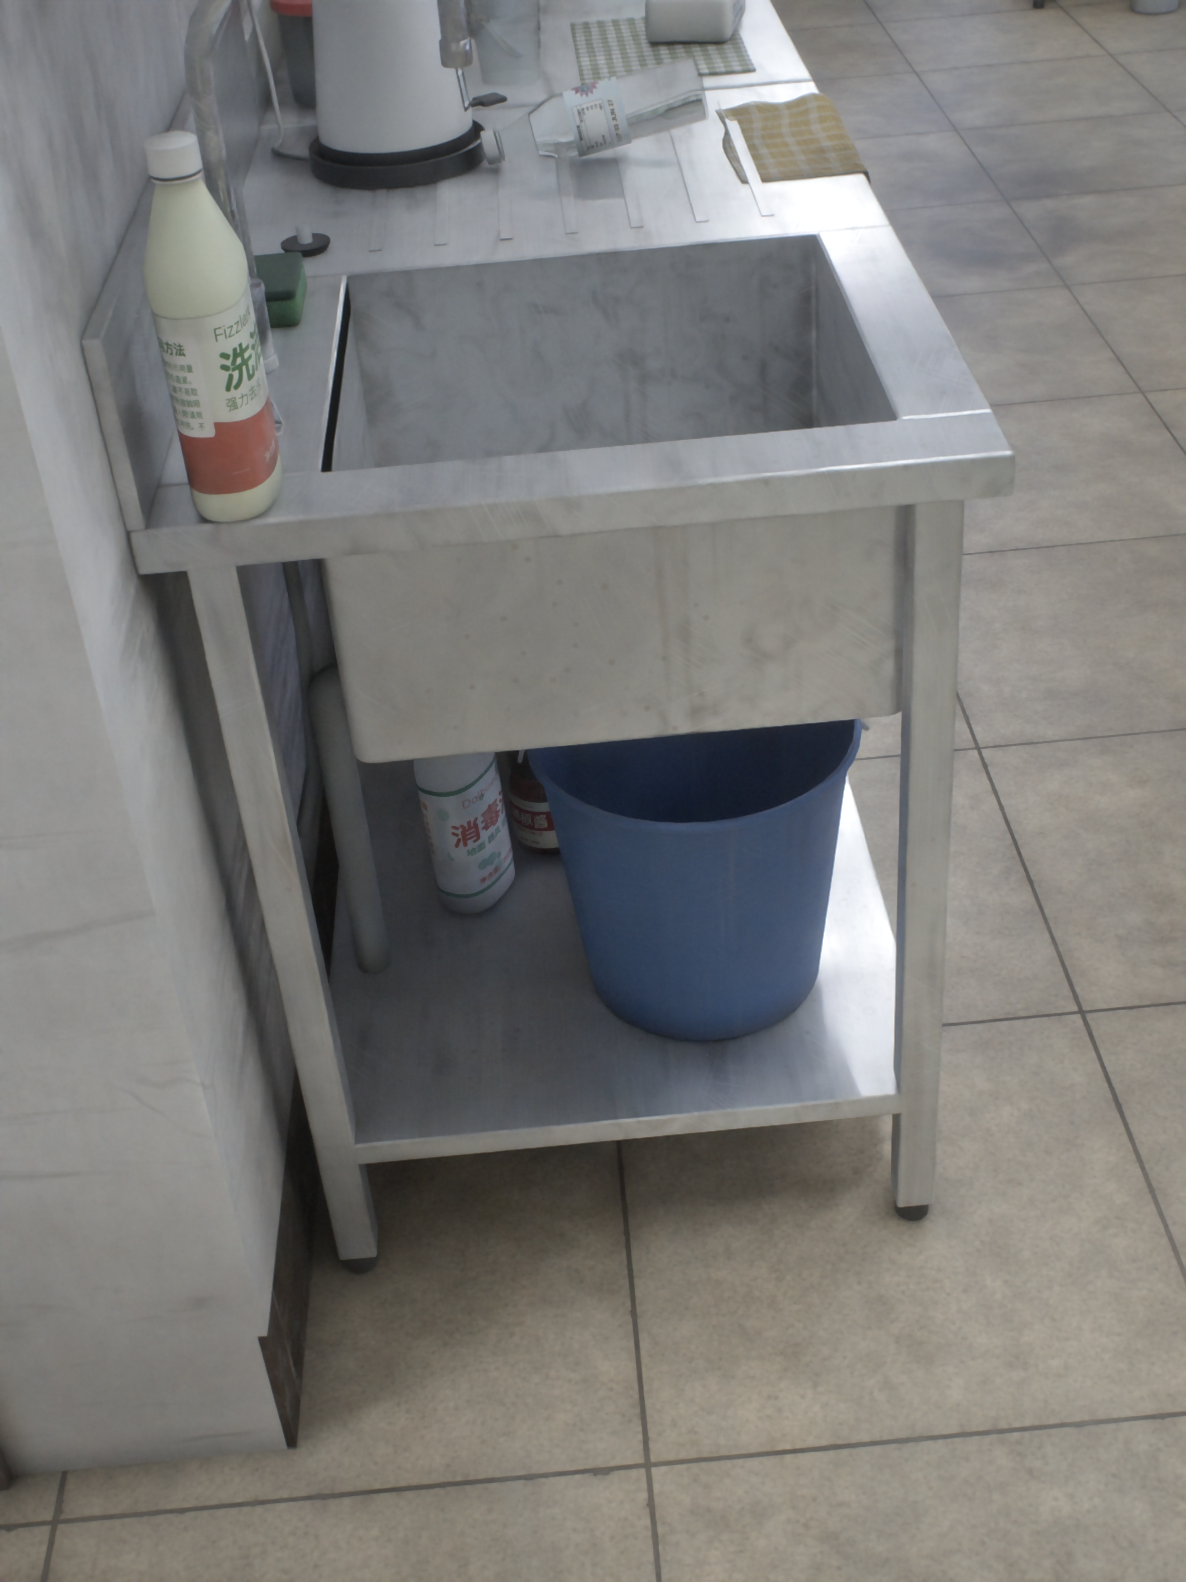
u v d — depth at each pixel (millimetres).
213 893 1519
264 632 1890
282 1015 1789
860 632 1481
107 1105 1414
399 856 2056
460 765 1864
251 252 1545
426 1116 1735
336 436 1518
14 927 1313
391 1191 1894
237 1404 1619
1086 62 4857
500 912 1966
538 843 2020
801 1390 1671
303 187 1921
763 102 2030
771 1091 1731
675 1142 1921
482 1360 1720
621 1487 1605
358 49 1840
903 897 1594
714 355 1780
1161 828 2281
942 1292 1747
